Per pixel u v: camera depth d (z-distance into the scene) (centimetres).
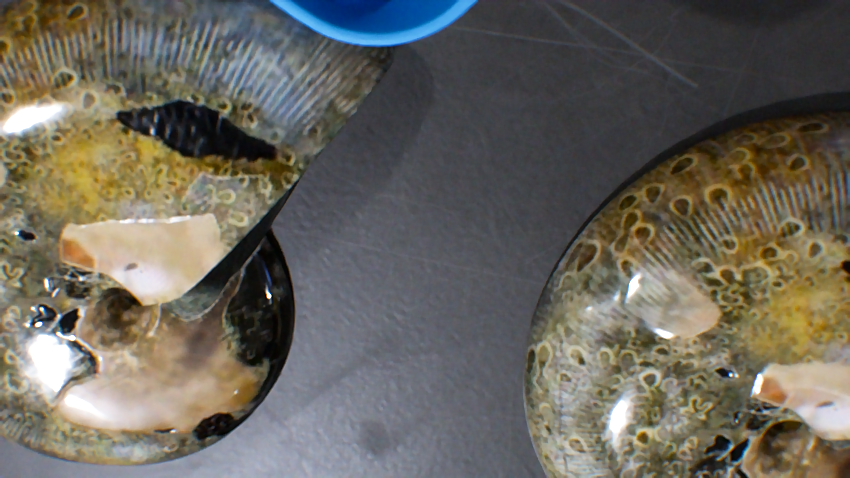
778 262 26.8
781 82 27.9
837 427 27.9
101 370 28.3
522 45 27.6
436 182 28.6
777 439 29.8
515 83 27.9
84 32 25.7
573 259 28.6
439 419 30.6
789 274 26.8
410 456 30.9
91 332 28.0
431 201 28.8
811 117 27.7
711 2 27.3
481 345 29.9
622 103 28.0
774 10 27.3
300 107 25.7
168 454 29.7
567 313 28.4
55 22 25.9
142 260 26.5
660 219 27.5
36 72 25.8
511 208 28.8
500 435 30.7
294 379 30.2
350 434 30.7
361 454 30.9
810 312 27.0
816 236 26.6
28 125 25.9
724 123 28.2
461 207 28.8
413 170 28.5
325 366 30.1
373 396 30.4
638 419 28.4
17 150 26.0
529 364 29.5
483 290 29.5
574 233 29.0
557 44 27.6
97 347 28.1
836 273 26.7
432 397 30.4
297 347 29.9
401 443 30.8
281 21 26.0
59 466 31.0
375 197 28.7
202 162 25.7
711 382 27.8
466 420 30.6
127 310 28.7
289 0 17.3
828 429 28.1
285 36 25.9
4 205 26.4
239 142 25.6
